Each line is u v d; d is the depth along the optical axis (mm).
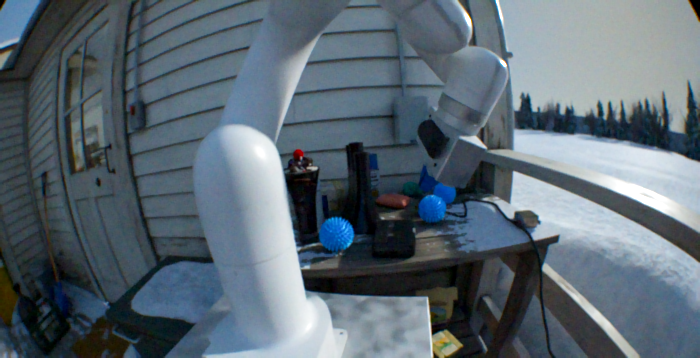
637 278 331
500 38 705
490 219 541
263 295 183
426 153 363
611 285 428
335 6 180
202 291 580
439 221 570
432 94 775
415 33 238
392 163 841
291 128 816
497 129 774
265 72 262
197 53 725
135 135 813
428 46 246
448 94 295
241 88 260
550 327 583
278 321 194
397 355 252
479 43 688
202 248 948
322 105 790
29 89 614
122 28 630
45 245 1017
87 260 1026
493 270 840
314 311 249
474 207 632
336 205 703
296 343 203
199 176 154
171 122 806
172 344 427
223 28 699
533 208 1679
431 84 761
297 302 210
